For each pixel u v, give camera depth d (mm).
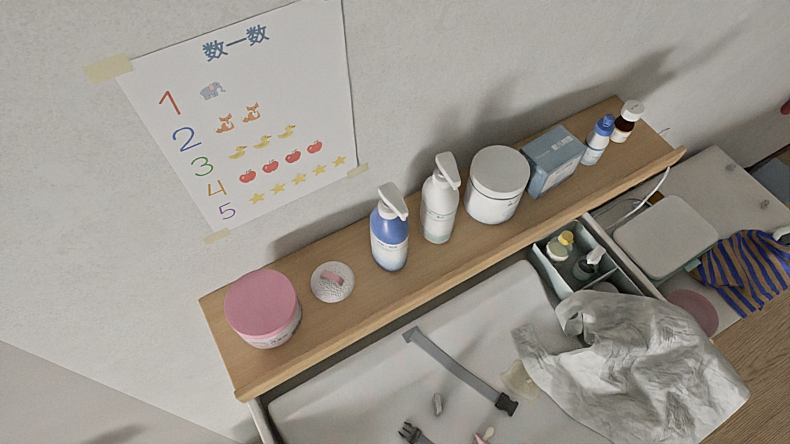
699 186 1489
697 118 1333
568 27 681
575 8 655
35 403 722
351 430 1050
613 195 828
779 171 2080
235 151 533
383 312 700
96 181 471
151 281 639
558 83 789
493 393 1087
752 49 1134
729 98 1343
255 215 641
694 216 1317
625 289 1191
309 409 1034
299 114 540
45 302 566
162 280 649
